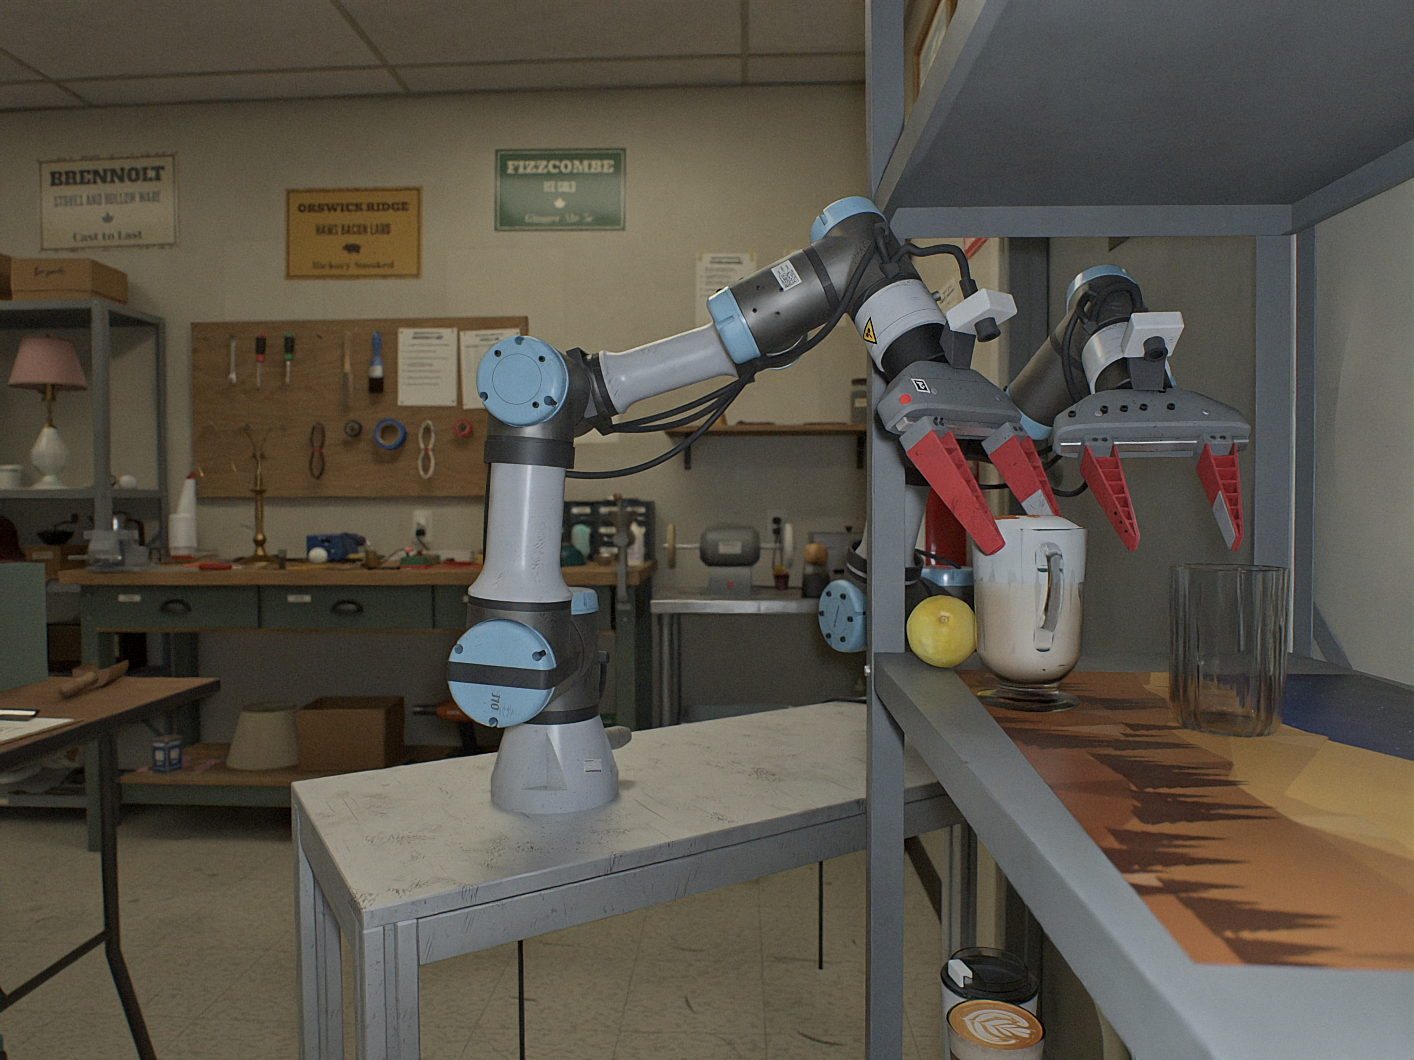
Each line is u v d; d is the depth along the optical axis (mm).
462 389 3336
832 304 739
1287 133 679
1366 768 478
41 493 3077
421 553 3020
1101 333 774
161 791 2958
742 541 3014
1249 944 289
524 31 2904
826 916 2439
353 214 3364
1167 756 506
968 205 853
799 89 3287
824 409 3314
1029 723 585
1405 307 718
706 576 3348
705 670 3357
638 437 3344
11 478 3321
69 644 3262
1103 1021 812
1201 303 1191
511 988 2077
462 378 3335
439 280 3359
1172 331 690
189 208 3392
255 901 2531
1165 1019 261
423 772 1001
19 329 3416
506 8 2765
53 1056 1797
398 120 3350
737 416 3327
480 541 3379
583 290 3338
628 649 2792
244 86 3259
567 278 3340
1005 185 798
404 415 3348
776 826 854
